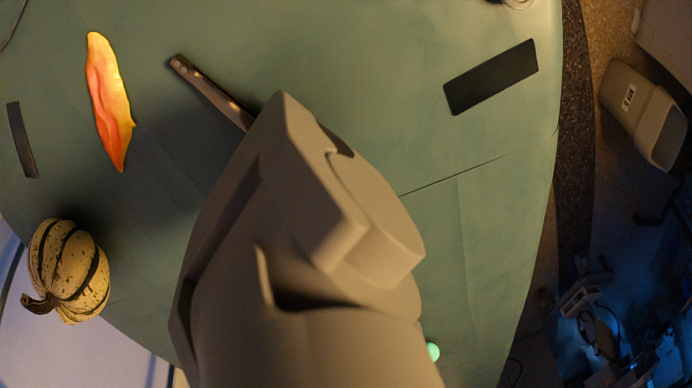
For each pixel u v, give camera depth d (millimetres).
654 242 2025
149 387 554
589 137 1133
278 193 74
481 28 164
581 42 840
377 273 80
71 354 391
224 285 74
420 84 187
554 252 1713
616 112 882
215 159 209
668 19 513
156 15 139
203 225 116
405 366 55
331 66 175
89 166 194
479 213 272
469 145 222
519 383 2415
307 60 171
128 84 161
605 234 1695
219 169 215
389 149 218
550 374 2315
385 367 52
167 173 210
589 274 1629
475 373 633
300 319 58
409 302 92
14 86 129
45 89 143
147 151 195
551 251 1698
